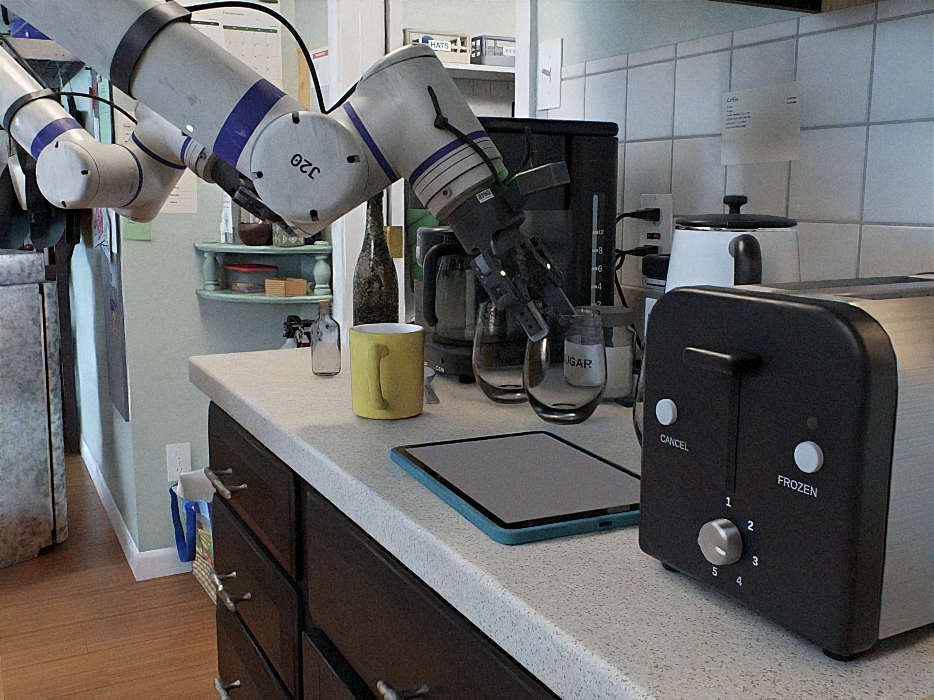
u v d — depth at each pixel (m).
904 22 1.002
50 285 2.901
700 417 0.555
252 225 2.564
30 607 2.623
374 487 0.781
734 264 0.831
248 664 1.259
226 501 1.377
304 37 2.729
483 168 0.968
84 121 3.239
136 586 2.763
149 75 0.835
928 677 0.477
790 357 0.490
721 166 1.259
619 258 1.473
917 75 0.993
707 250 0.897
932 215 0.989
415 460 0.823
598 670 0.490
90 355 3.626
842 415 0.463
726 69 1.238
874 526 0.469
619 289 1.355
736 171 1.235
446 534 0.674
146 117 1.481
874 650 0.505
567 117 1.571
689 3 1.295
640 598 0.569
